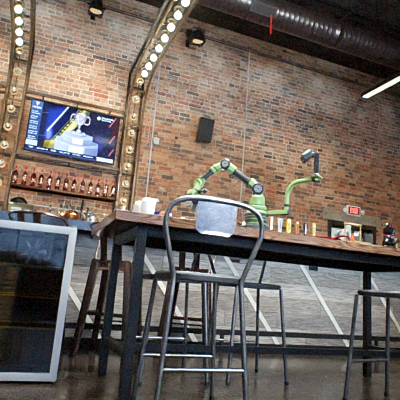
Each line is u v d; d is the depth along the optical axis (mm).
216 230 2004
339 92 9450
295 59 9138
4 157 6673
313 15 6465
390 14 7788
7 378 2310
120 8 7813
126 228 2412
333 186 8972
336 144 9183
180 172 7735
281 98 8837
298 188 8635
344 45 6784
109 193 7195
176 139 7810
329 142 9121
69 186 6970
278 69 8927
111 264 2800
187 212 7661
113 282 2785
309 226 8587
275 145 8595
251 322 4489
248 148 8349
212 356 2314
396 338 4929
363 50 6896
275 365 3625
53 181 6889
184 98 8004
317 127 9065
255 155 8382
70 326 3656
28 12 7176
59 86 7170
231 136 8250
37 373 2359
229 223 2030
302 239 2497
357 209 9048
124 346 2120
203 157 7955
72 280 3897
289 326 4648
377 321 5098
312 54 9251
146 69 6917
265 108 8648
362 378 3323
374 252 2680
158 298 4165
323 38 6641
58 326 2433
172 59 8042
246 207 2054
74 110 6795
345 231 3186
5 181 6623
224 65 8449
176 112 7897
